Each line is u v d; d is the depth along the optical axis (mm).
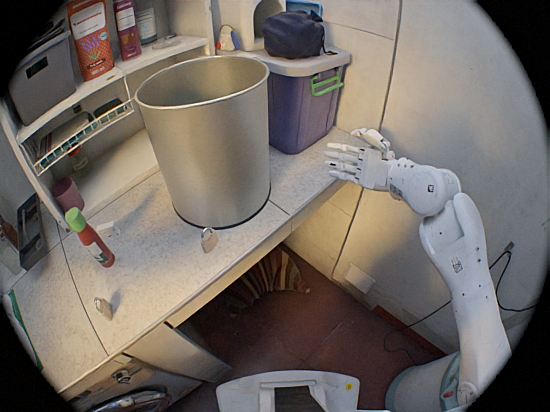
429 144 632
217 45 632
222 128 413
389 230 935
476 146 511
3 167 464
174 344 532
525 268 483
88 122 519
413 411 675
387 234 954
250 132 457
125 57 525
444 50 438
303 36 519
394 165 416
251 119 441
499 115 409
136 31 495
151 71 758
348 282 1354
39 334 362
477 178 551
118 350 388
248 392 776
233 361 1170
